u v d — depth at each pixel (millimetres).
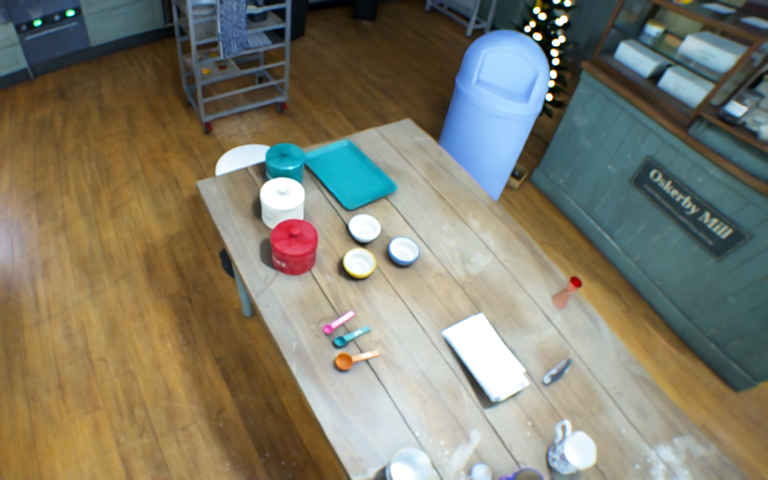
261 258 1228
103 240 2251
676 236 1831
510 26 4007
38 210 2378
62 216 2353
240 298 1882
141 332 1916
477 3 3833
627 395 959
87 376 1754
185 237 2287
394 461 868
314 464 1576
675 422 905
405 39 3969
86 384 1729
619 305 2070
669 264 1907
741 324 1641
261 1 2733
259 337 1932
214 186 1408
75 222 2327
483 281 1199
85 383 1732
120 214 2377
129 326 1931
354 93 3250
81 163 2654
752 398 1705
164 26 3674
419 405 965
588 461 792
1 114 3053
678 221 1791
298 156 1370
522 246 1289
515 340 1076
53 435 1564
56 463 1490
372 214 1352
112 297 2026
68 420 1615
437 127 3016
